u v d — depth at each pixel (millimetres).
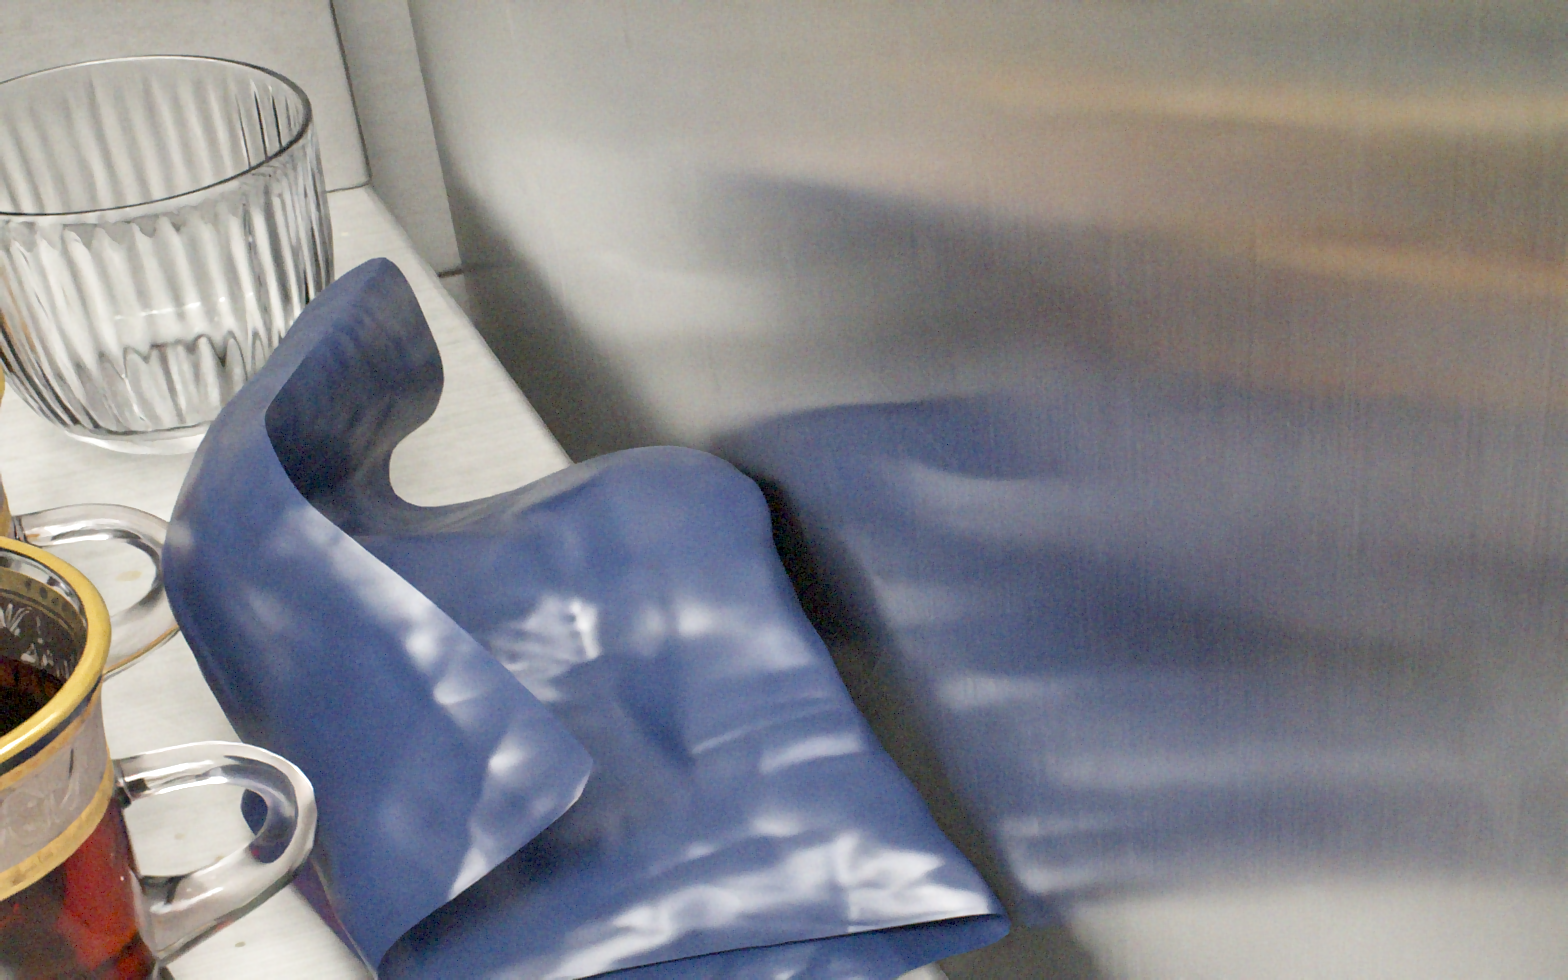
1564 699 311
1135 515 407
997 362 438
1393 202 309
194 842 565
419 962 522
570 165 650
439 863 503
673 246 591
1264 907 413
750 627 554
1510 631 317
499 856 500
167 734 595
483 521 583
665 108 561
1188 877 437
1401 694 348
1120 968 482
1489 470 310
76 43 744
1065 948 506
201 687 607
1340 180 318
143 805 576
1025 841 507
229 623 532
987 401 448
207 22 752
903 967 518
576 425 739
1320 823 384
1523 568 310
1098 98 371
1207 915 435
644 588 558
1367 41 303
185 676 611
